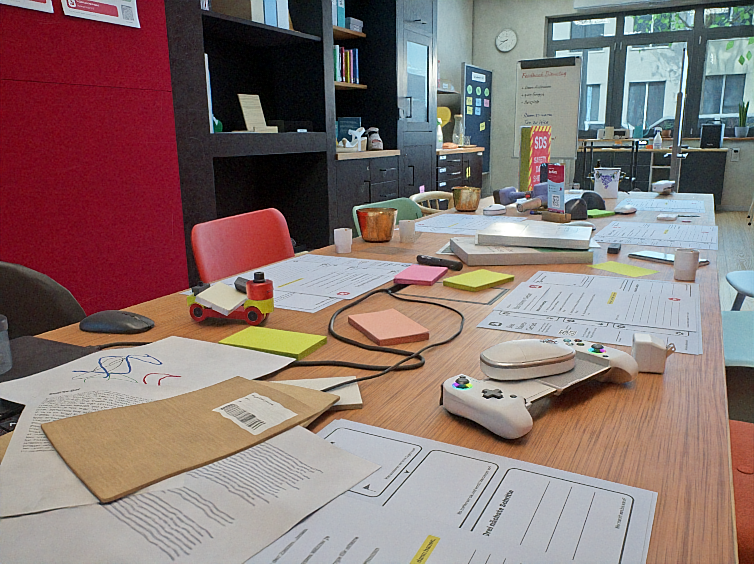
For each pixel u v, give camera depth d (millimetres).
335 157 3438
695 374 735
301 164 3443
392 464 542
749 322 1862
